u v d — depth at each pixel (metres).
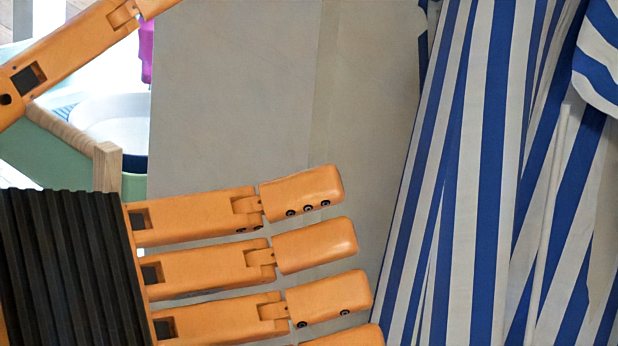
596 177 1.221
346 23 1.374
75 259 0.596
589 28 1.115
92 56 0.628
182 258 0.635
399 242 1.159
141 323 0.605
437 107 1.104
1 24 3.878
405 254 1.150
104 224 0.610
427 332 1.197
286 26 1.396
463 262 1.191
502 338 1.290
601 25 1.114
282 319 0.639
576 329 1.271
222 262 0.638
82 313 0.590
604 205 1.224
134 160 1.736
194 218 0.641
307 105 1.401
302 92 1.402
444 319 1.205
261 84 1.438
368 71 1.369
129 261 0.612
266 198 0.649
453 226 1.176
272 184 0.650
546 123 1.216
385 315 1.180
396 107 1.355
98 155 1.672
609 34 1.115
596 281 1.247
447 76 1.089
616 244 1.225
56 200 0.601
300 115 1.411
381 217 1.400
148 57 1.966
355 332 0.631
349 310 0.636
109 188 1.683
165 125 1.551
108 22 0.630
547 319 1.279
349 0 1.365
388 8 1.335
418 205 1.131
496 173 1.167
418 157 1.132
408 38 1.327
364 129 1.389
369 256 1.423
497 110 1.149
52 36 0.622
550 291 1.270
